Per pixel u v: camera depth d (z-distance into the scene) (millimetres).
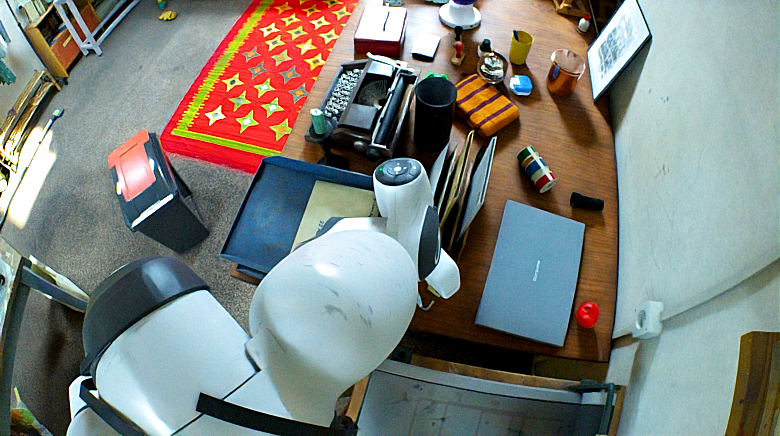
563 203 988
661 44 776
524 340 833
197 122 2134
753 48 369
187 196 1798
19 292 981
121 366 173
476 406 658
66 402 1356
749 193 405
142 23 2766
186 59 2429
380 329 232
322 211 878
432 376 669
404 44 1287
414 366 704
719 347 400
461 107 1100
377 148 950
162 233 1532
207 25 2603
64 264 1741
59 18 2345
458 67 1226
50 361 1459
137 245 1787
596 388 584
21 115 2328
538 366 1336
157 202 1387
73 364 1468
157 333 184
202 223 1712
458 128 1111
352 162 1072
